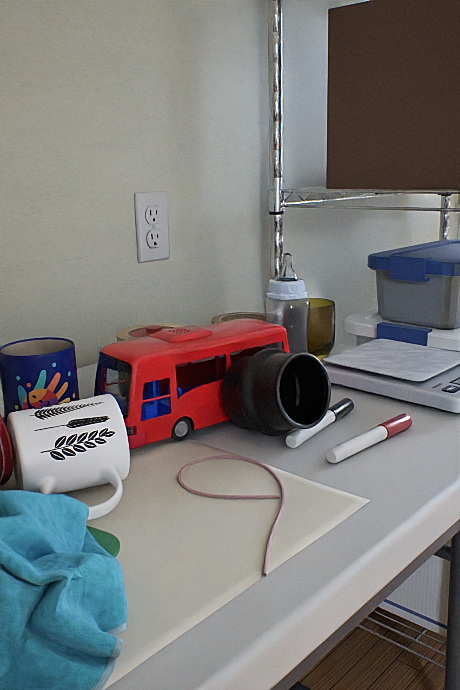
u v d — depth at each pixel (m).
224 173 1.245
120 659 0.410
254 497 0.601
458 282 1.160
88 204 1.035
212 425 0.777
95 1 0.990
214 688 0.391
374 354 0.923
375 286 1.710
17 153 0.936
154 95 1.097
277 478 0.633
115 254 1.088
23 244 0.964
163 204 1.139
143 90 1.079
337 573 0.491
